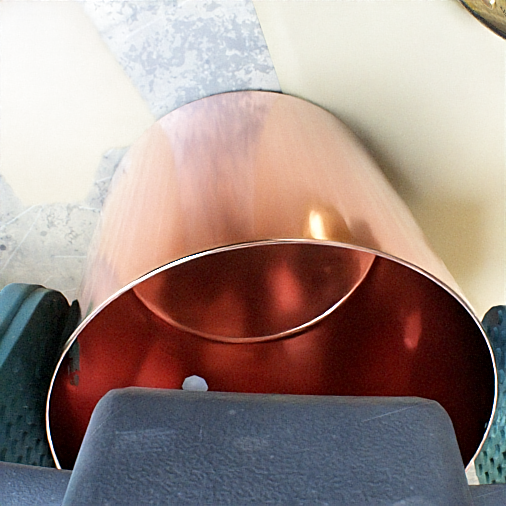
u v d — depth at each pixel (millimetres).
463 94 183
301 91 178
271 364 204
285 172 121
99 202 188
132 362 177
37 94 170
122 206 133
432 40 175
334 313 212
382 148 189
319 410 52
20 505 66
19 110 171
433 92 182
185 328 211
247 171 121
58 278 198
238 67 174
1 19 158
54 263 195
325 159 132
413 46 175
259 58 173
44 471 71
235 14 166
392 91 181
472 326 122
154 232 109
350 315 205
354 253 203
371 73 178
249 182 116
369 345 187
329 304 212
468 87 183
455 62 179
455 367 141
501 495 69
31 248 192
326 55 174
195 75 173
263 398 54
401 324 176
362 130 186
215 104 165
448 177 196
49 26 161
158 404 52
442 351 149
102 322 169
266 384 196
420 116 185
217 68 173
